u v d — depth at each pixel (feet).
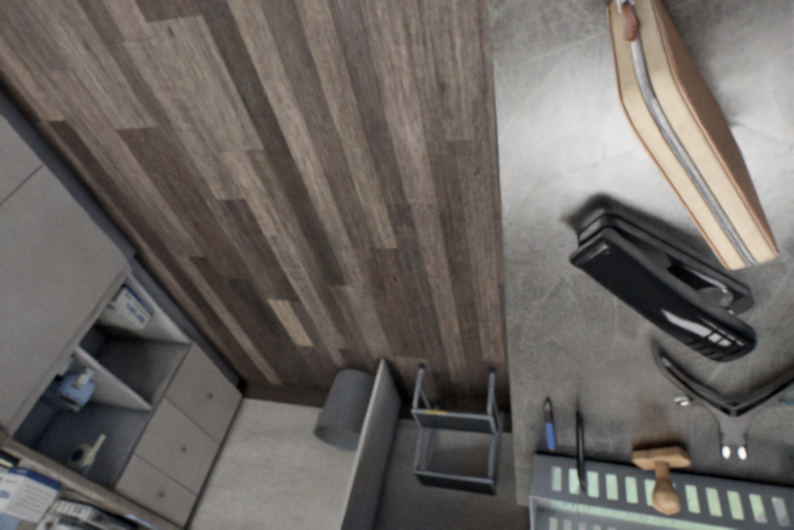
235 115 4.994
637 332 1.519
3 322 5.356
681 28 0.862
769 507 2.018
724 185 0.692
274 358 9.102
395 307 6.956
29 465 5.995
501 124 1.082
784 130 0.955
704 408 1.758
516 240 1.338
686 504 2.088
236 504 8.599
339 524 6.573
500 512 7.652
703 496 2.096
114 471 7.163
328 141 4.980
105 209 6.733
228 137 5.240
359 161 5.087
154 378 8.172
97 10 4.438
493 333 6.900
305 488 8.536
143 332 8.594
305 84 4.537
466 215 5.324
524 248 1.354
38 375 5.749
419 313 6.935
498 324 6.711
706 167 0.675
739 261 0.785
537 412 2.064
